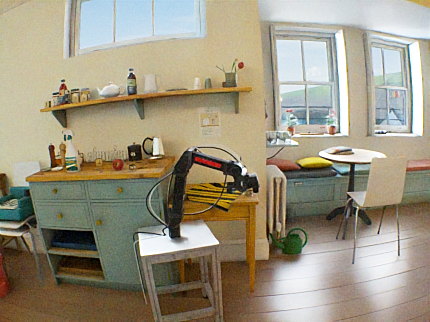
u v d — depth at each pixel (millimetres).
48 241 1762
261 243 2158
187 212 1657
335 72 3204
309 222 2801
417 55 2833
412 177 2821
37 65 1901
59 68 1908
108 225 1648
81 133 2020
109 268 1720
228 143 2010
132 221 1635
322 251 2205
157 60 1892
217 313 1436
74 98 1760
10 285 1676
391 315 1289
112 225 1647
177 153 2035
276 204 2356
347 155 2386
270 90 3120
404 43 3011
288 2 2251
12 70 1907
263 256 2175
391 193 1855
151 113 1977
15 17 1793
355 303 1492
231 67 1892
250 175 1321
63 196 1621
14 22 1805
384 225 2496
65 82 1934
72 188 1604
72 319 1444
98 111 1981
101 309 1584
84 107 1976
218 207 1599
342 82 3072
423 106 2943
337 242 2319
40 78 1926
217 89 1703
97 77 1924
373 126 3037
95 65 1904
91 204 1625
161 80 1801
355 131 3185
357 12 2295
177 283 1858
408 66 3115
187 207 1625
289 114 3261
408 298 1387
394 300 1414
